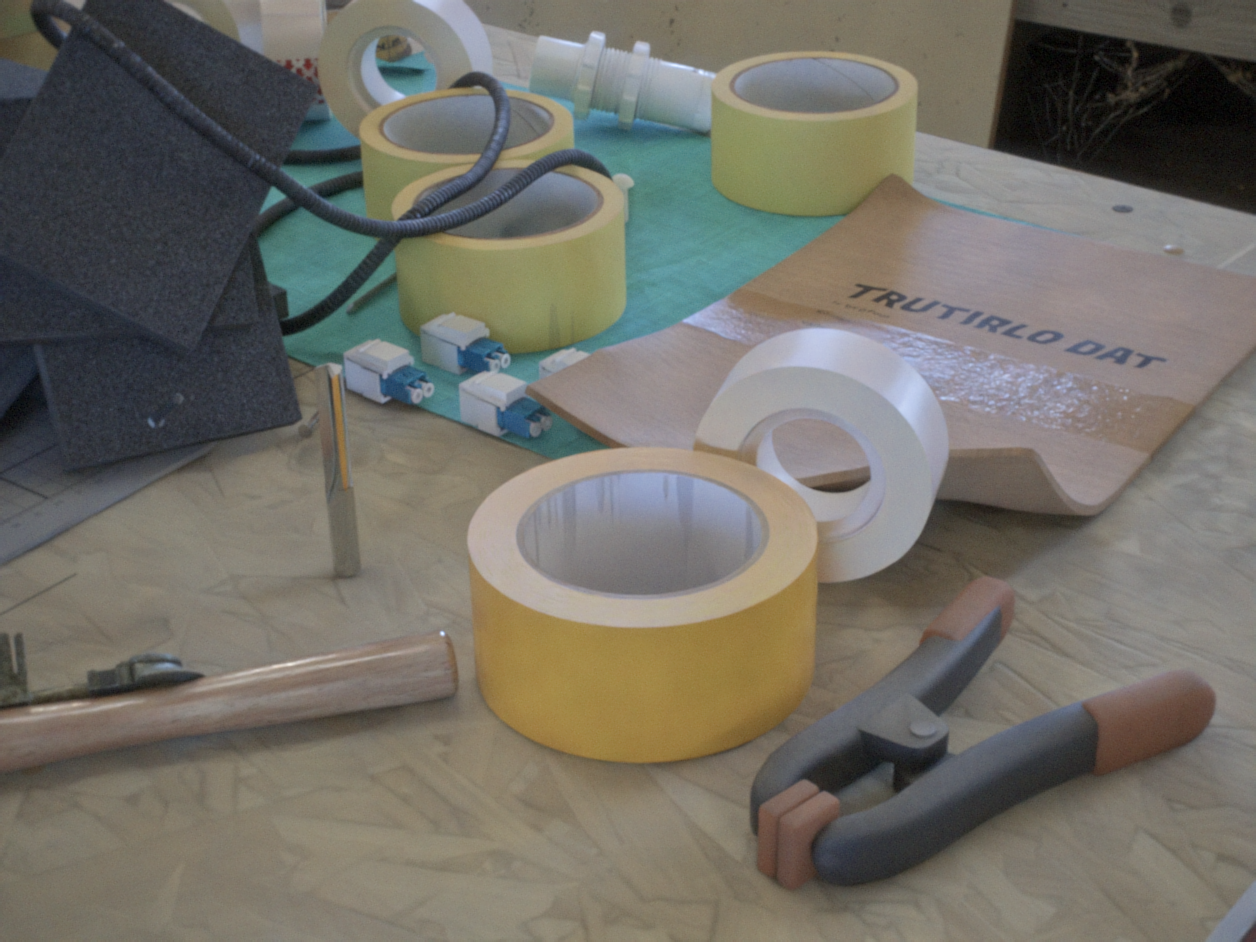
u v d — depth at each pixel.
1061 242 1.020
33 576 0.794
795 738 0.664
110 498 0.835
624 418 0.852
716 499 0.742
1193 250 1.023
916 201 1.059
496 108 1.039
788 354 0.751
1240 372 0.915
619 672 0.674
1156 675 0.692
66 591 0.785
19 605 0.777
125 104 0.842
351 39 1.118
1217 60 4.128
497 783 0.683
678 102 1.146
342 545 0.782
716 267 1.012
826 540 0.771
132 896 0.640
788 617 0.690
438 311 0.938
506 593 0.683
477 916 0.630
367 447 0.873
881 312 0.958
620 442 0.833
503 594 0.683
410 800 0.677
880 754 0.668
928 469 0.744
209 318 0.854
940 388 0.896
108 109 0.839
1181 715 0.684
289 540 0.813
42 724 0.683
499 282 0.922
